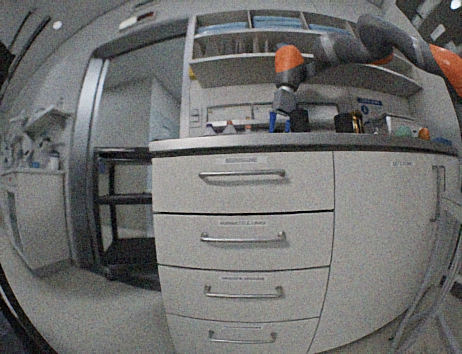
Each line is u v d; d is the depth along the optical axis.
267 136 0.425
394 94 0.841
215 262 0.441
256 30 0.744
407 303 0.303
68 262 1.097
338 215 0.401
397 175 0.375
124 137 2.754
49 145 1.172
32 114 1.433
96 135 2.865
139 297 0.938
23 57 0.890
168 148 0.461
